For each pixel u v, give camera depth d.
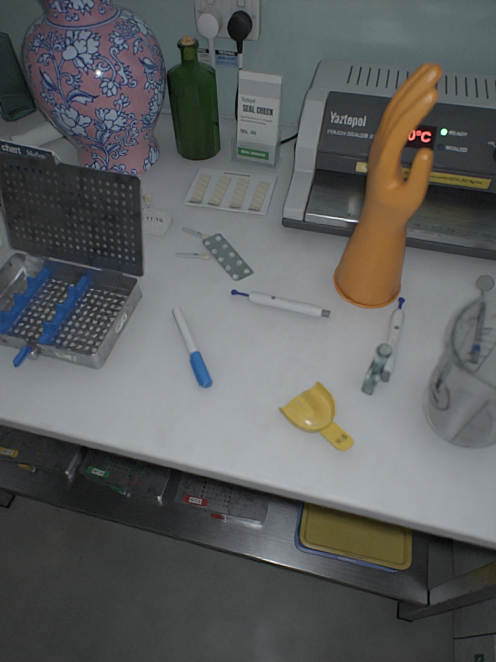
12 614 1.196
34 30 0.681
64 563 1.267
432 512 0.488
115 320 0.606
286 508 1.094
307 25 0.798
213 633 1.167
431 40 0.770
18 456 1.140
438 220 0.694
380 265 0.601
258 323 0.641
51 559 1.273
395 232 0.562
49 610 1.201
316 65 0.846
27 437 1.173
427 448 0.530
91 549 1.287
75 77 0.668
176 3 0.822
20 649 1.151
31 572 1.255
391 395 0.571
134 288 0.640
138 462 1.128
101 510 1.096
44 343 0.612
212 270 0.703
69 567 1.261
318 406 0.555
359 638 1.157
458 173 0.687
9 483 1.138
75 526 1.325
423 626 1.171
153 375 0.593
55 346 0.622
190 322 0.643
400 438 0.537
